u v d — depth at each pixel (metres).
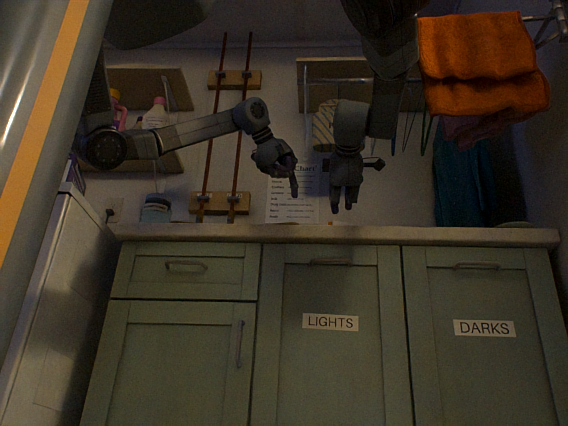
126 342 1.206
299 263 1.266
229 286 1.247
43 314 1.076
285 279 1.255
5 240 0.466
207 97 2.324
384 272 1.239
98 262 1.321
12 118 0.496
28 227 0.490
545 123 1.326
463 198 1.606
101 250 1.340
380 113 1.012
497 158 1.675
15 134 0.495
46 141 0.526
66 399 1.178
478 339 1.158
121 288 1.264
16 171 0.489
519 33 1.158
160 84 2.155
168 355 1.185
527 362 1.130
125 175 2.149
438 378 1.124
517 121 1.225
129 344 1.204
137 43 0.973
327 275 1.253
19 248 0.477
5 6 0.542
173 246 1.310
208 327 1.210
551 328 1.153
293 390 1.130
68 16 0.586
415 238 1.250
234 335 1.189
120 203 2.078
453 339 1.161
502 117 1.241
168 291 1.252
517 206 1.500
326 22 2.352
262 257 1.300
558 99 1.259
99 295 1.331
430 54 1.161
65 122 0.553
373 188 2.042
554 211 1.267
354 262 1.256
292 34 2.421
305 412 1.107
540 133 1.354
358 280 1.242
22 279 0.478
